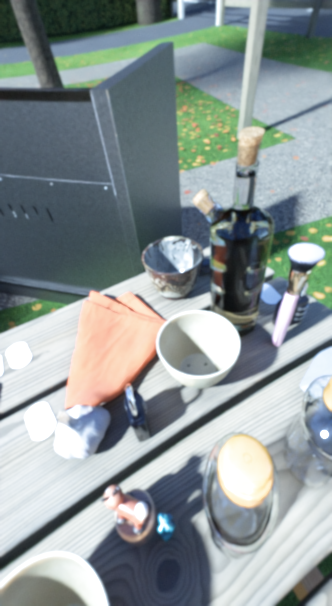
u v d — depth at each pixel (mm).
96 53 7399
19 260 1474
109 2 9953
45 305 1612
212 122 3392
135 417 305
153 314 462
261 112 3383
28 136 976
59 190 1085
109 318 456
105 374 386
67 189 1070
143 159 1052
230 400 372
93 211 1103
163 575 268
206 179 2471
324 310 445
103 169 969
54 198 1119
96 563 278
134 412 296
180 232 1693
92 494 323
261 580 261
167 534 275
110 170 936
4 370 431
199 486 306
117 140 865
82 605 259
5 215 1271
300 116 3131
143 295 509
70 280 1466
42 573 242
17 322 1543
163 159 1243
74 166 996
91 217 1127
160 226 1336
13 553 305
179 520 291
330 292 1457
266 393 365
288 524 282
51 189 1093
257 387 393
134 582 268
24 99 899
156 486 310
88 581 245
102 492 335
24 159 1042
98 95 800
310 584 506
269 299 470
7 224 1308
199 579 265
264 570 265
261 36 2453
